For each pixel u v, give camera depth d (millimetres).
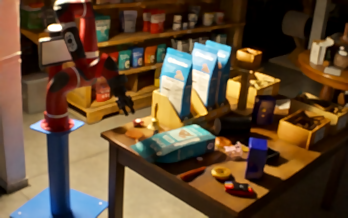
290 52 7676
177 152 2183
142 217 2895
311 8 6567
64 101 2512
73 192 3058
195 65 2698
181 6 5206
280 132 2570
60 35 2394
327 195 3125
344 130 2797
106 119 4295
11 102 2771
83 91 4171
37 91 4721
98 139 3883
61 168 2660
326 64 4060
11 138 2859
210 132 2578
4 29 2561
